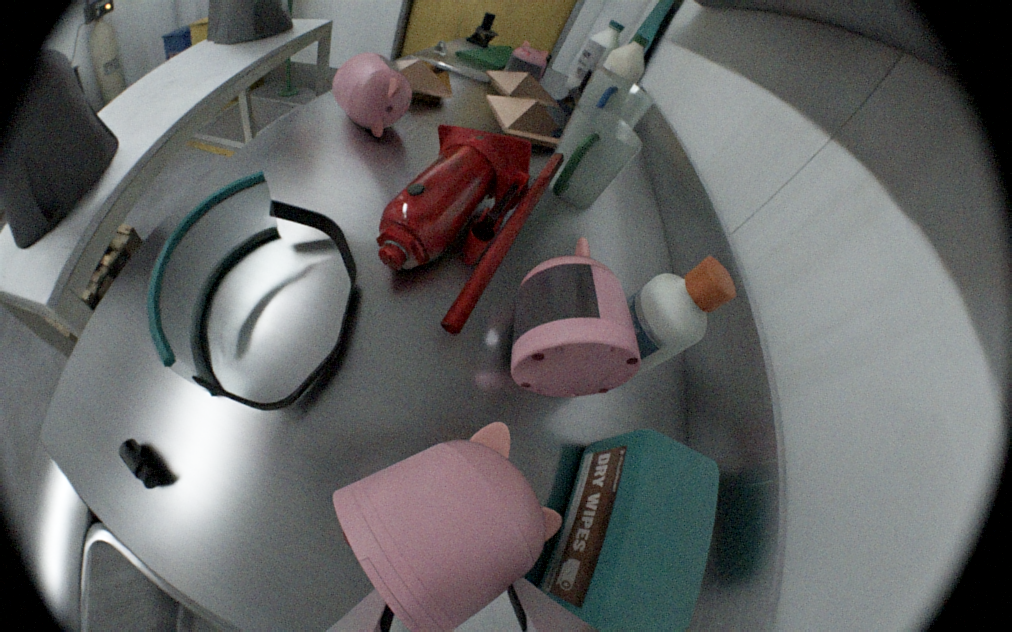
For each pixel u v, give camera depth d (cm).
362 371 19.9
